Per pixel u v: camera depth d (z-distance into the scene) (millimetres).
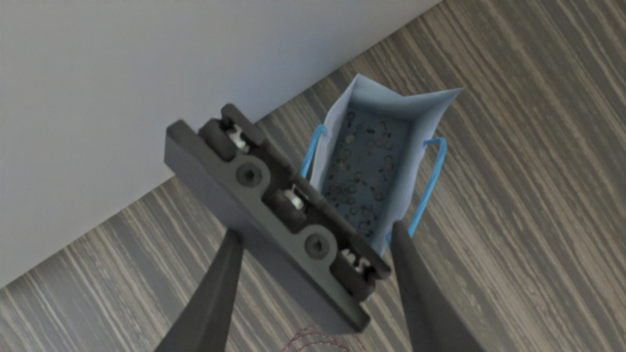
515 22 507
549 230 506
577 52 503
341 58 483
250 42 289
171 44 229
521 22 506
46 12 154
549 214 506
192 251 532
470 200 511
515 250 509
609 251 502
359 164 518
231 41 269
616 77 500
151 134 343
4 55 162
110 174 376
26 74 180
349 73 519
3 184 266
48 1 150
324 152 348
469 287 512
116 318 539
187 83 290
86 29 176
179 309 534
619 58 500
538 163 506
